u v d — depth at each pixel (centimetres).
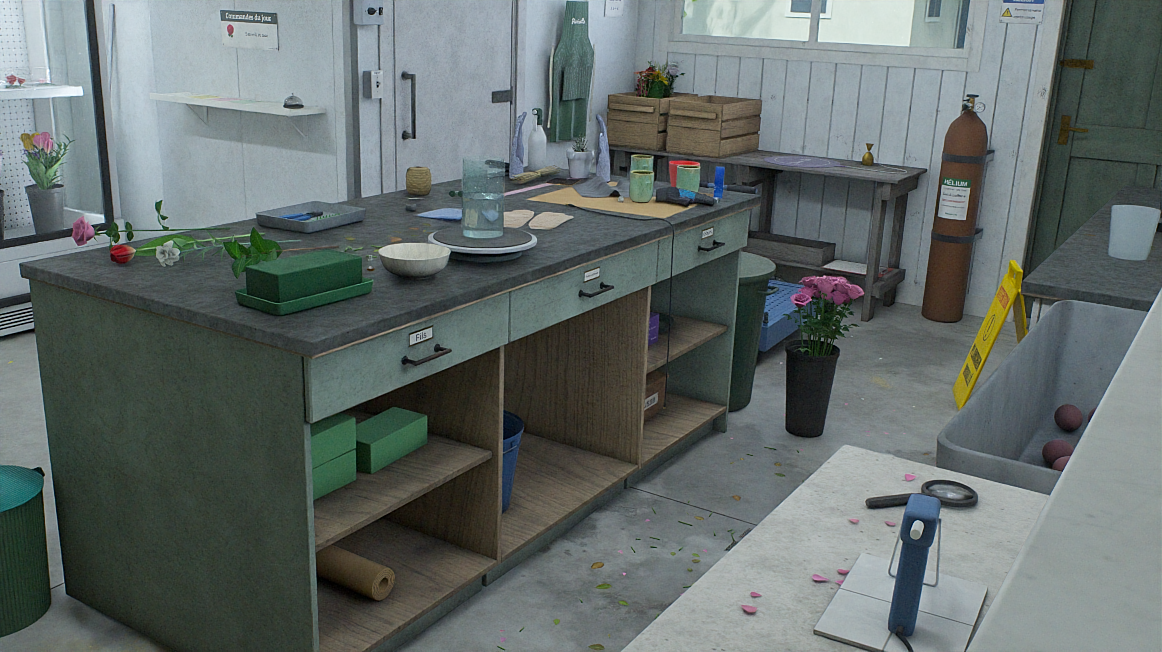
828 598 125.4
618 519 337.7
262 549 235.5
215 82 498.7
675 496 354.5
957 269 549.1
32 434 385.2
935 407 440.7
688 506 347.9
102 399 255.9
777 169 602.1
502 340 268.5
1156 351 52.1
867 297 551.6
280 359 217.8
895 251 574.8
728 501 352.3
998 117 544.4
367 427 272.9
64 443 269.6
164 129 526.1
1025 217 547.7
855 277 603.5
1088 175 538.1
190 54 503.6
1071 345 258.9
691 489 359.9
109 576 272.5
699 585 127.3
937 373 481.3
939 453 172.9
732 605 123.3
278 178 490.7
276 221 302.3
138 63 525.3
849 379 469.8
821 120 594.1
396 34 470.8
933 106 560.2
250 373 223.9
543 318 282.4
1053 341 253.8
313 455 247.8
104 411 256.6
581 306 297.5
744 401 431.2
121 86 536.4
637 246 311.7
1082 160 538.0
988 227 559.3
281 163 487.4
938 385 466.2
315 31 457.9
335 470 255.2
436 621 280.1
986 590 127.2
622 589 298.1
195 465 241.8
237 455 232.7
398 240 292.4
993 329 427.9
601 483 336.9
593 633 277.2
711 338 385.6
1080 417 247.0
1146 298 261.4
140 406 248.1
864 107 579.7
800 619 121.0
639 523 335.6
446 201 350.6
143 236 554.6
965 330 546.4
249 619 244.1
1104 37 520.4
